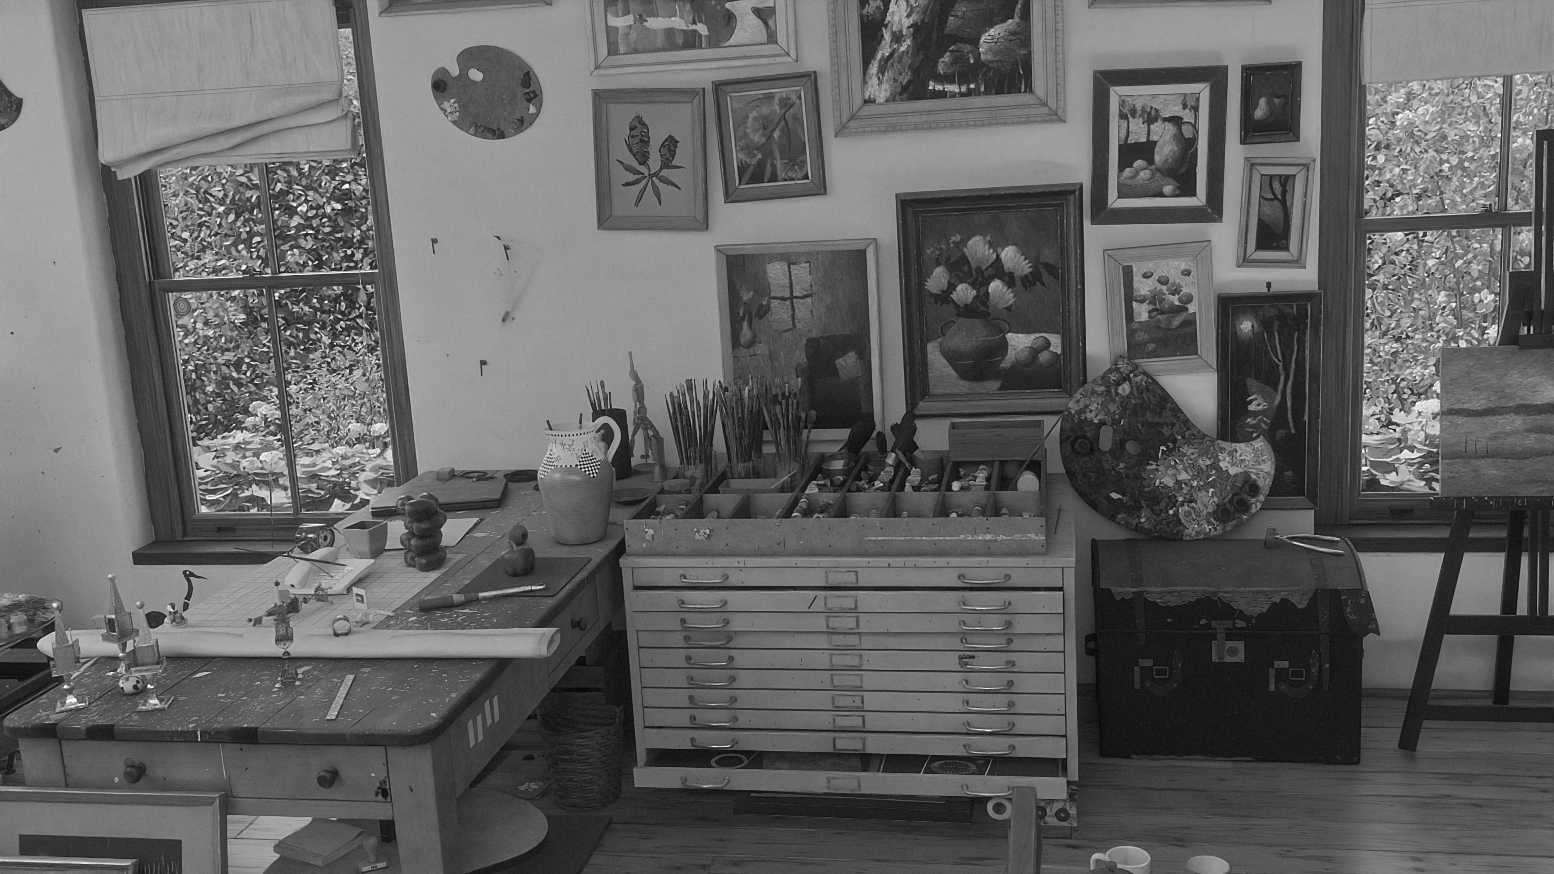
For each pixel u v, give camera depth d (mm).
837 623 3878
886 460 4452
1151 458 4444
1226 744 4214
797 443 4470
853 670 3932
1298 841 3758
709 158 4666
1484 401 4062
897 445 4449
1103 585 4183
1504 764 4118
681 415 4387
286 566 3963
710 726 4036
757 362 4743
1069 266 4488
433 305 4935
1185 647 4177
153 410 5352
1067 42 4399
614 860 3864
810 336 4692
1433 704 4216
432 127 4809
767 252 4650
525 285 4863
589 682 4509
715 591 3920
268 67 4935
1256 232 4392
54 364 5241
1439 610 4161
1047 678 3834
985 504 4076
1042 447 4384
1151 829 3861
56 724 2957
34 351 5245
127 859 2969
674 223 4705
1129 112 4388
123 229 5226
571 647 3686
